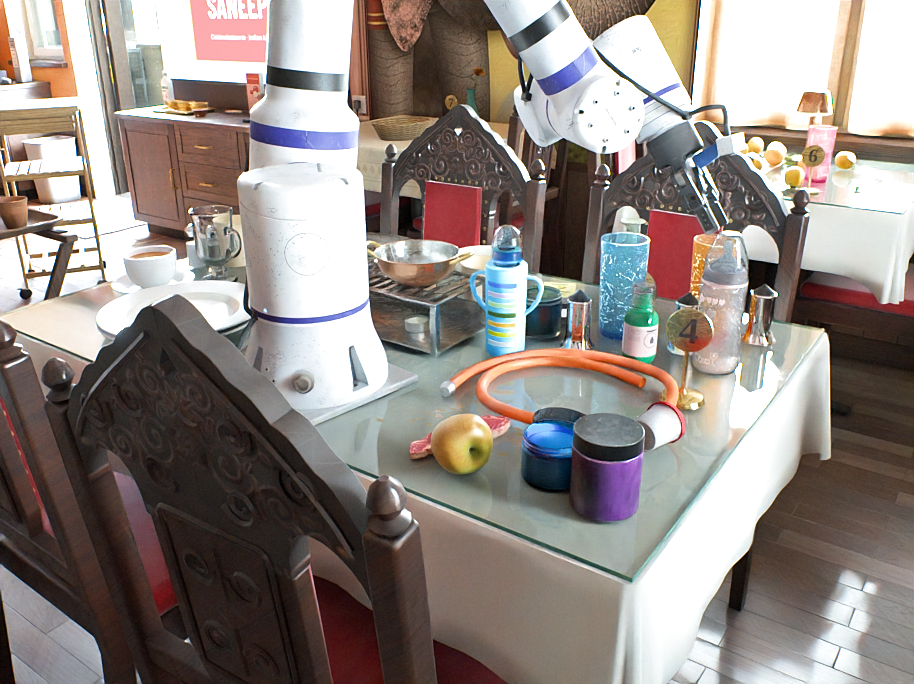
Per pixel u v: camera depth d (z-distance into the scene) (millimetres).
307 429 621
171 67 4687
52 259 4334
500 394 1117
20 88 5424
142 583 920
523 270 1166
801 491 2210
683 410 1067
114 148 5687
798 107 2571
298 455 609
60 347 1274
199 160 4233
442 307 1371
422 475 928
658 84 1197
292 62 1111
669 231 1603
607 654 772
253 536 697
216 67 4464
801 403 1200
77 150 5646
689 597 873
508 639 850
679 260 1600
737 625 1739
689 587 868
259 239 998
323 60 1116
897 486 2225
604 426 835
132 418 725
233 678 840
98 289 1551
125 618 925
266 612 740
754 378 1154
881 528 2050
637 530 827
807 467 2323
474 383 1150
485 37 3501
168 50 4656
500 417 1021
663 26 3045
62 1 5212
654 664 792
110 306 1352
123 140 4574
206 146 4174
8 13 5651
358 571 631
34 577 1292
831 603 1798
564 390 1126
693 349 1047
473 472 933
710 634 1716
